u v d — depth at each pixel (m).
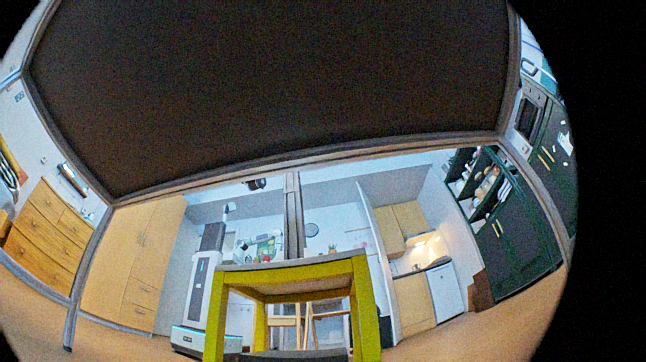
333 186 2.706
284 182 0.731
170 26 0.229
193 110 0.389
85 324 0.614
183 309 2.492
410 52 0.248
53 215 0.774
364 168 2.568
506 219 0.664
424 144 0.383
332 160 0.452
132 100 0.346
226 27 0.251
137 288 1.448
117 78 0.290
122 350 0.557
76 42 0.163
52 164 0.962
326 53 0.290
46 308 0.341
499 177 0.732
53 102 0.260
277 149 0.477
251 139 0.455
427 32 0.196
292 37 0.270
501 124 0.263
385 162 2.524
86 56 0.210
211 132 0.438
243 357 0.320
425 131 0.392
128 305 1.258
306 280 0.369
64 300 0.286
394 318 1.373
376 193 2.793
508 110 0.207
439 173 2.100
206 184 0.529
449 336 0.661
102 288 1.045
